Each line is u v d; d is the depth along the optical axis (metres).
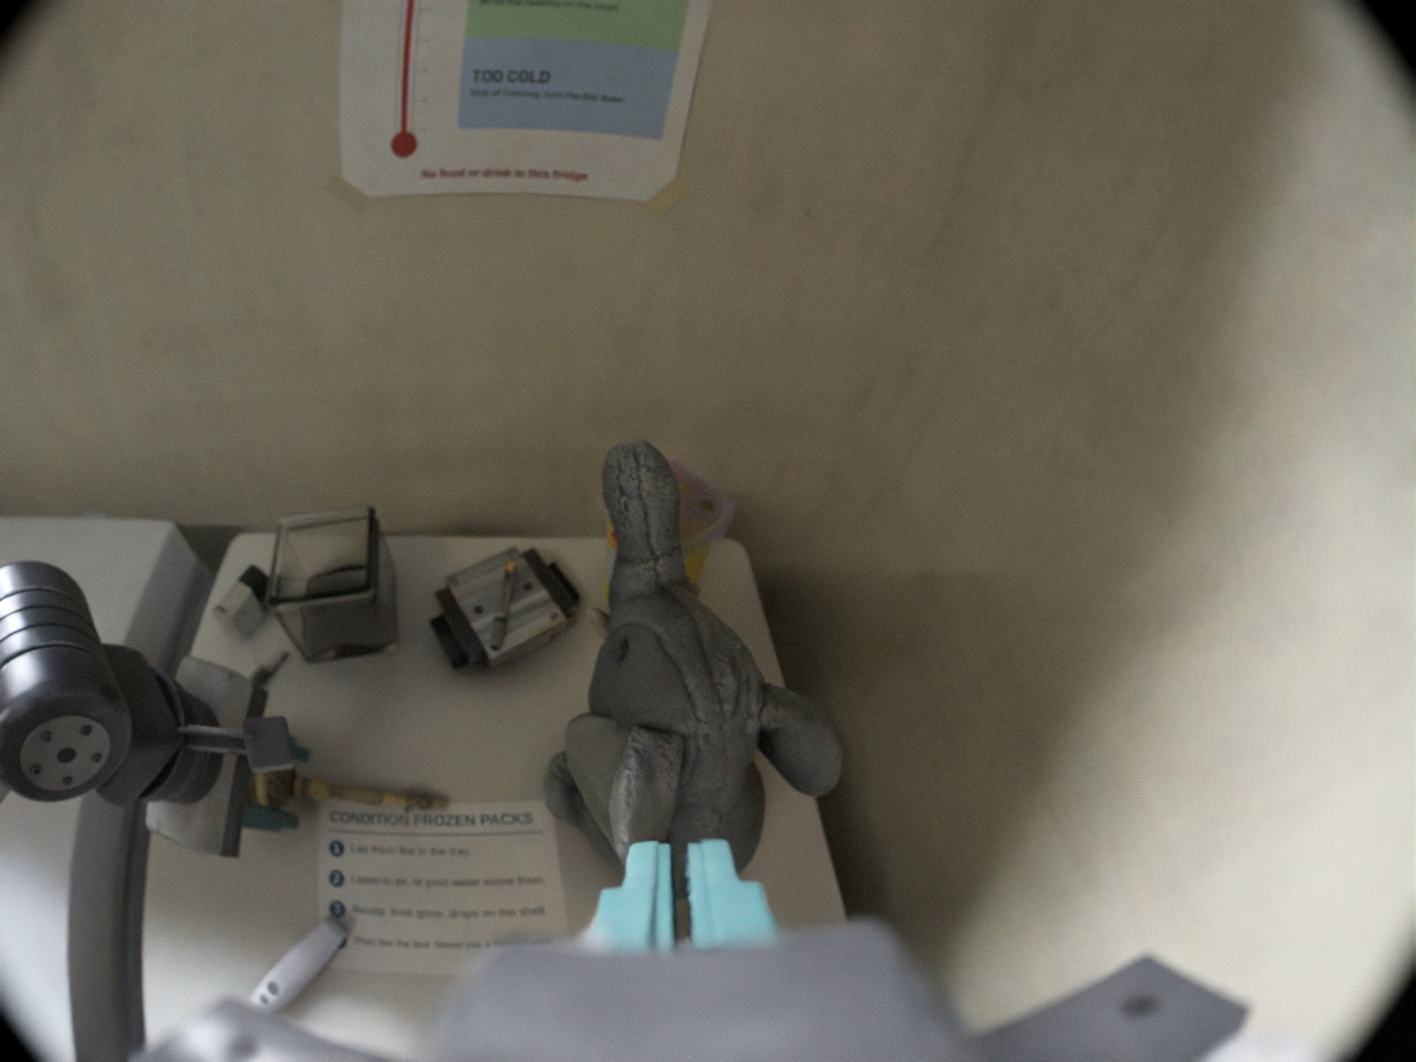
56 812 0.195
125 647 0.160
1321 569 0.159
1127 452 0.304
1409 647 0.094
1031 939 0.323
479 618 0.456
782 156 0.415
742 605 0.571
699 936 0.080
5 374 0.288
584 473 0.662
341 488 0.599
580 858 0.367
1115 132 0.258
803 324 0.556
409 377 0.514
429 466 0.606
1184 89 0.185
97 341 0.343
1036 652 0.386
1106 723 0.308
